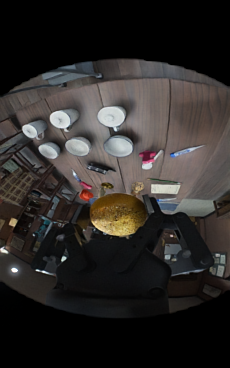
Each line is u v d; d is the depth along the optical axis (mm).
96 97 236
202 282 1559
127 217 124
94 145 418
